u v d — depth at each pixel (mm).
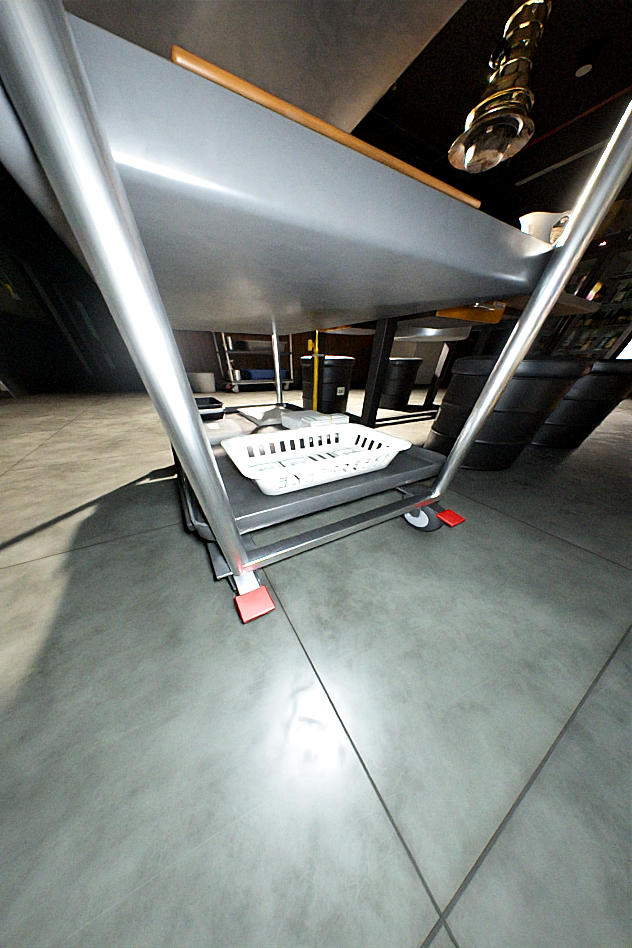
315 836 188
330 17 256
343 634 326
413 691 271
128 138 96
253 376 2591
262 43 278
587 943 154
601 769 221
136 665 291
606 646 316
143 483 709
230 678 280
